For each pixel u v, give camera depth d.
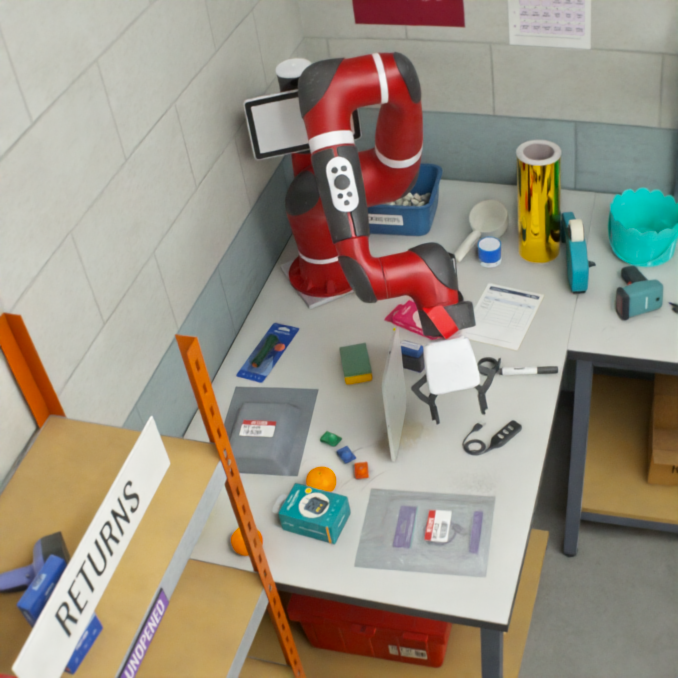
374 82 1.925
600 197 2.731
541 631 2.757
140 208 1.957
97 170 1.786
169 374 2.165
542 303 2.440
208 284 2.302
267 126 2.262
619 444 2.981
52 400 1.673
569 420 3.327
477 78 2.619
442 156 2.831
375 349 2.393
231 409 2.303
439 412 2.219
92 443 1.642
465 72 2.617
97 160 1.781
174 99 2.031
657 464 2.789
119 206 1.878
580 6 2.382
